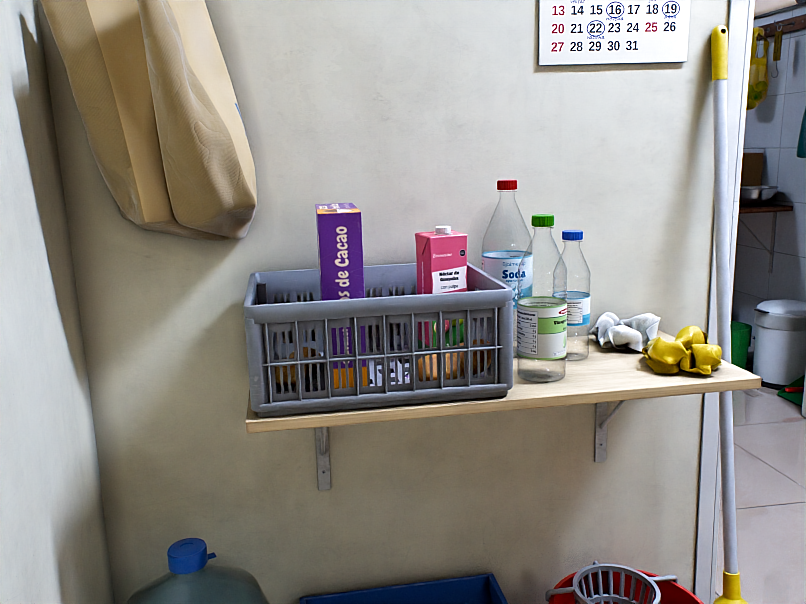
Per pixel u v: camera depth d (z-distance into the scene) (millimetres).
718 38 1354
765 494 2370
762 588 1886
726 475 1417
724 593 1441
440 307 1065
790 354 3274
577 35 1328
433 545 1496
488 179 1360
